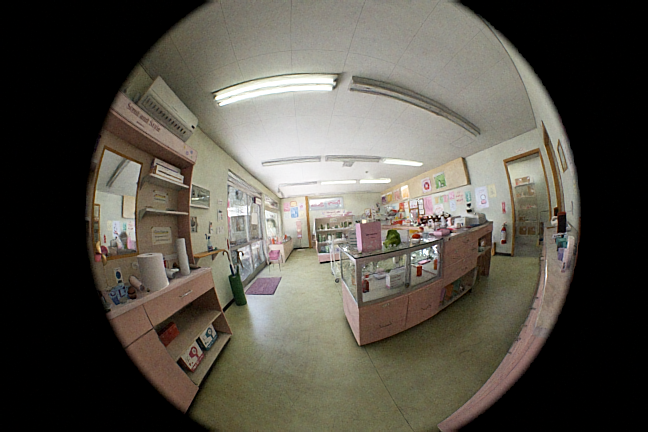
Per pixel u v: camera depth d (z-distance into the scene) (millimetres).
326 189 5861
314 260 4378
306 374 631
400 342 874
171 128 551
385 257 971
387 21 276
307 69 811
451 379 259
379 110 1443
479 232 1179
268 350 860
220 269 1576
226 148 1776
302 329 1247
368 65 778
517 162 1714
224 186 1909
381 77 910
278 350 884
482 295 963
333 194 7053
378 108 1405
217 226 1664
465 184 2545
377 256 958
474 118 1098
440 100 1038
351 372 643
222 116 1092
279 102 1182
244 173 2713
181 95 486
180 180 796
